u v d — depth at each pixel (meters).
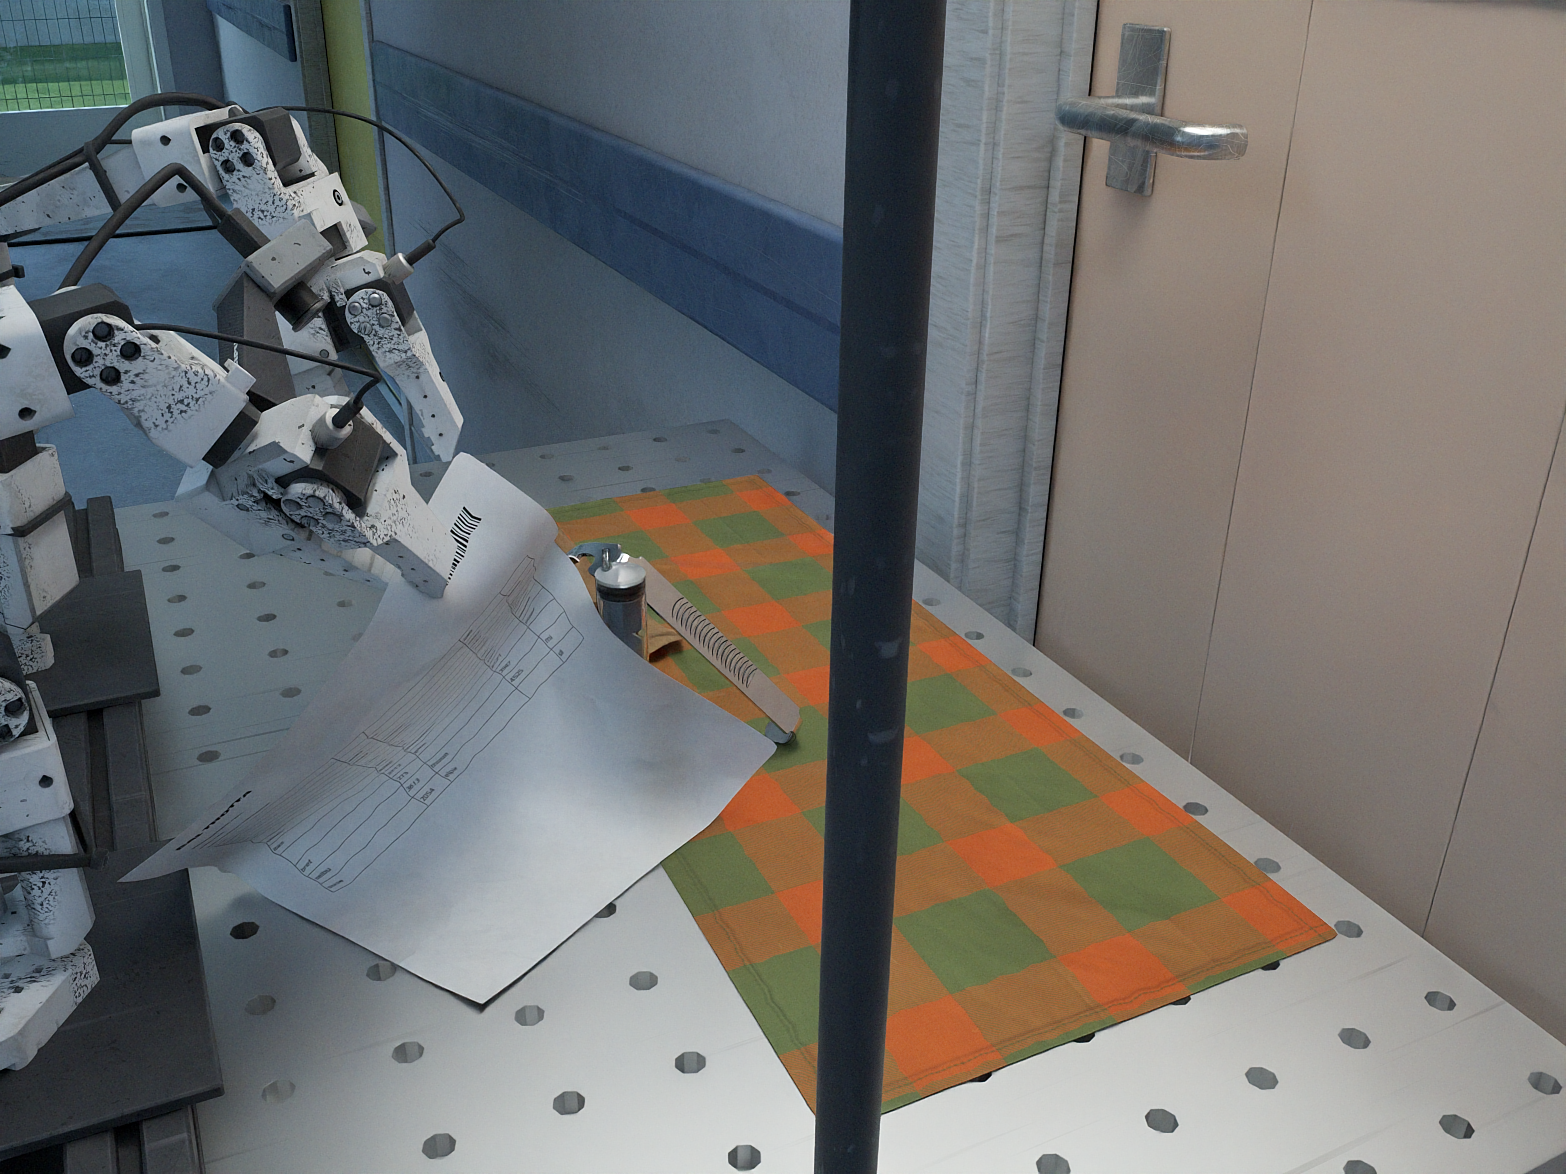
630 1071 0.546
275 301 0.514
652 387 1.617
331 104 3.736
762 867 0.663
